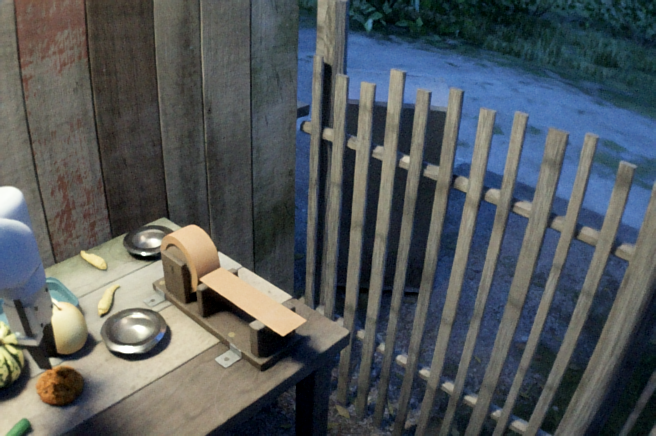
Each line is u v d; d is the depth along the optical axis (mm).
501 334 1282
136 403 775
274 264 1648
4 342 726
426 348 2121
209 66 1199
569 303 2371
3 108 875
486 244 2798
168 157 1212
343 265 2367
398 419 1665
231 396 801
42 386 758
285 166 1522
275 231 1594
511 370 2009
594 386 1014
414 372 1543
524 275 1182
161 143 1189
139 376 824
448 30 6733
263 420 1791
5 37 823
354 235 1511
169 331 920
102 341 892
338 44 1389
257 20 1250
